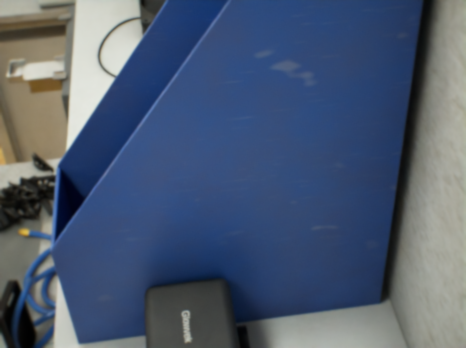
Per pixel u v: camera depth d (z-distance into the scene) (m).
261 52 0.429
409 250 0.539
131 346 0.583
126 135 0.571
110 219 0.501
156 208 0.500
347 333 0.584
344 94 0.458
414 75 0.482
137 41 0.939
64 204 0.582
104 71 0.889
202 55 0.425
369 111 0.469
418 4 0.422
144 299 0.540
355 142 0.485
